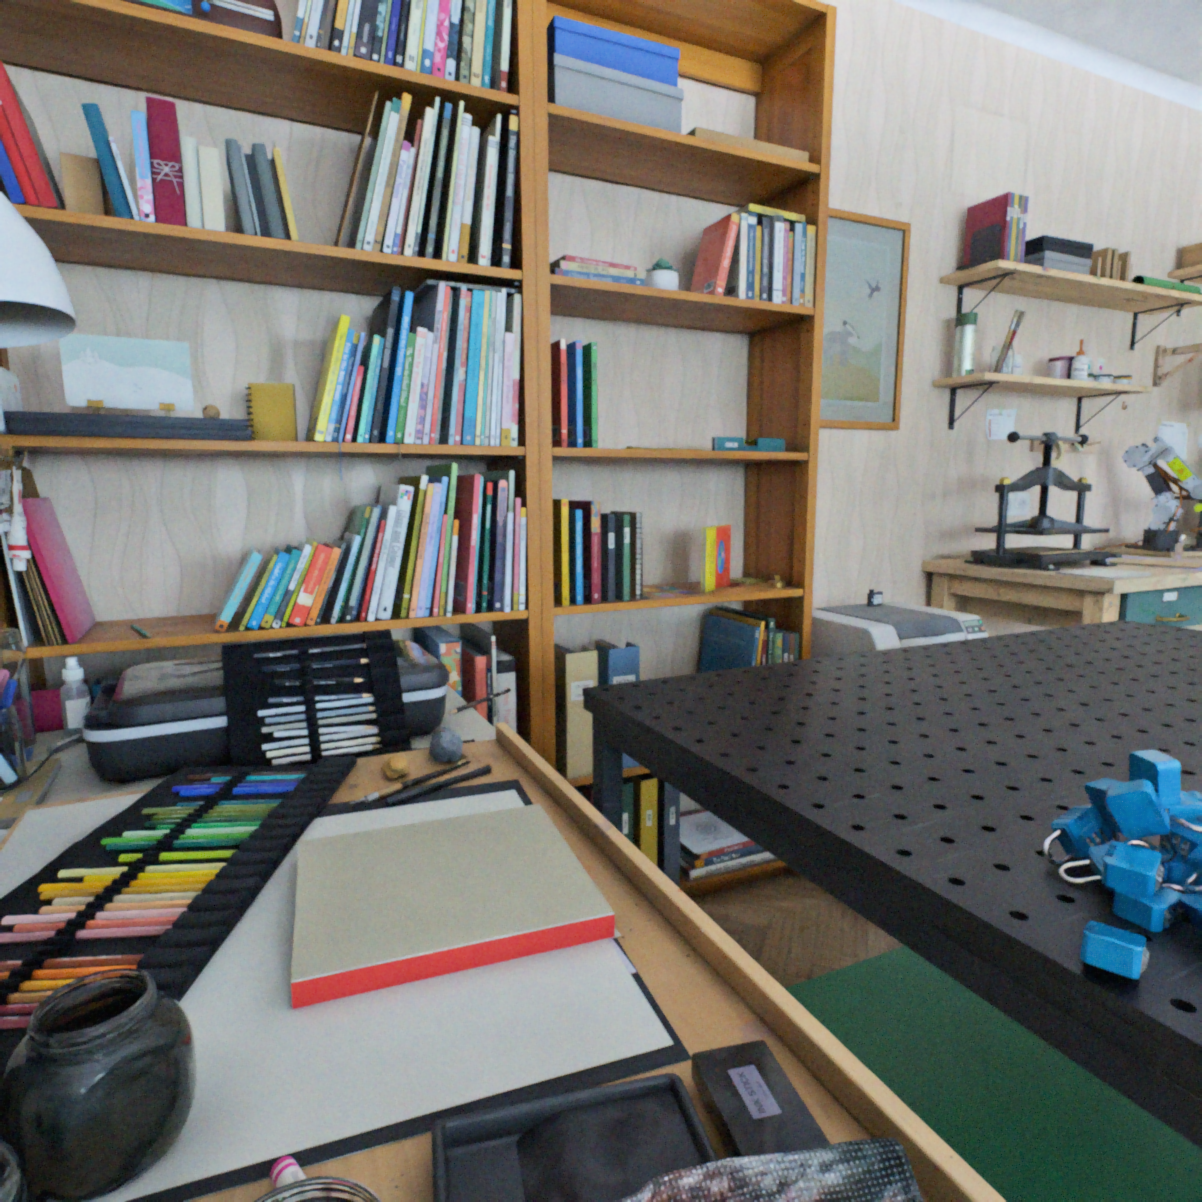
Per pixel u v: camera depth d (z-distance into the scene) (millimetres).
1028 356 2762
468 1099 431
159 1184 381
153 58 1414
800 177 1950
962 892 558
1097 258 2620
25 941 576
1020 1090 1139
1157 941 499
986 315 2643
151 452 1535
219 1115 421
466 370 1617
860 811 696
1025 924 518
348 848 684
